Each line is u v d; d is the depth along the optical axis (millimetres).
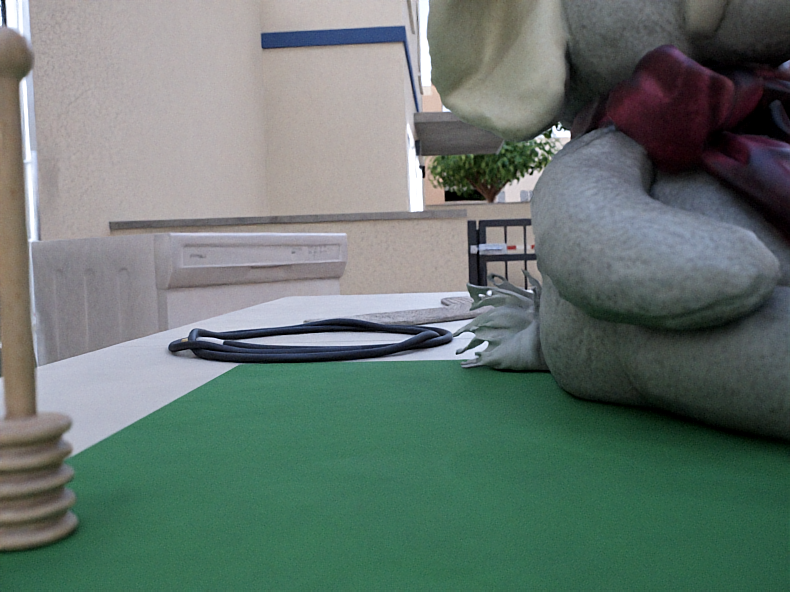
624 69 298
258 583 142
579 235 241
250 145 7613
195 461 229
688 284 213
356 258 4278
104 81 4330
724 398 227
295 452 236
